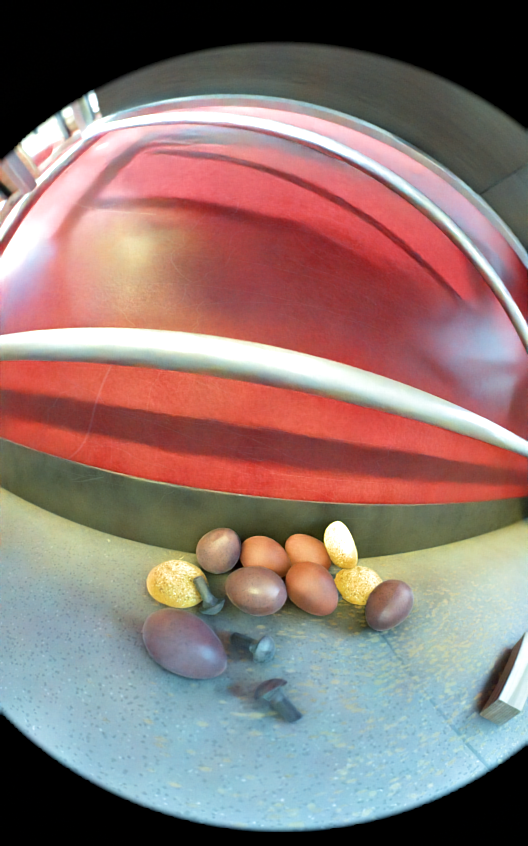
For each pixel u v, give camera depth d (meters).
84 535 0.240
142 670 0.094
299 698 0.101
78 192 0.155
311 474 0.328
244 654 0.146
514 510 0.501
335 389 0.203
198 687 0.097
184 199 0.236
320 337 0.311
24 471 0.224
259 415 0.306
